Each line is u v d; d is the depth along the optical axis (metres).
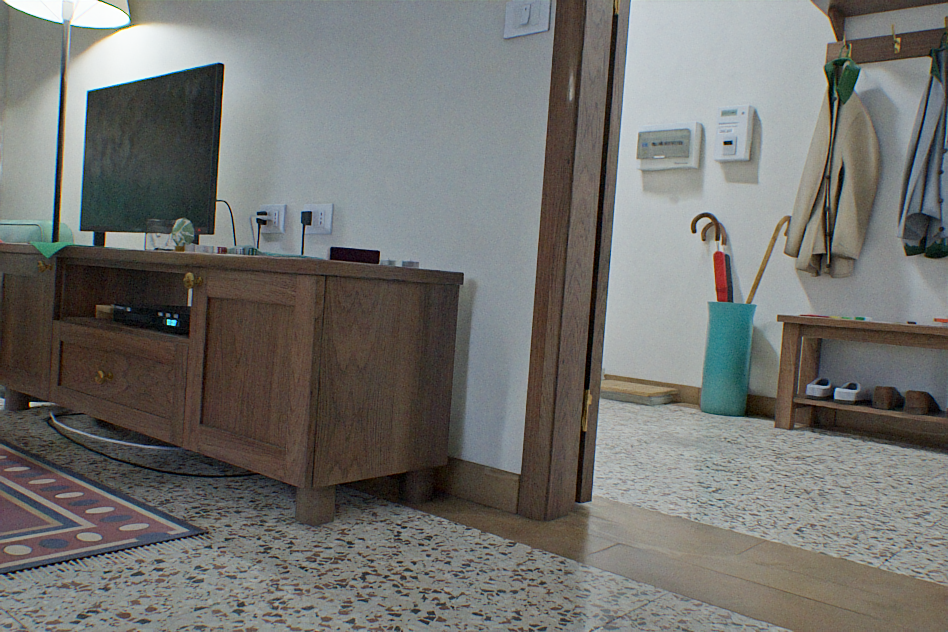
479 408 1.817
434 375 1.744
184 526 1.478
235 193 2.440
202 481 1.817
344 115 2.128
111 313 2.259
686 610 1.264
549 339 1.689
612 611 1.238
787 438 3.023
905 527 1.861
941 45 3.123
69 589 1.173
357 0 2.104
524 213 1.747
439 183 1.907
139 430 1.893
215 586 1.223
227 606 1.154
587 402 1.797
